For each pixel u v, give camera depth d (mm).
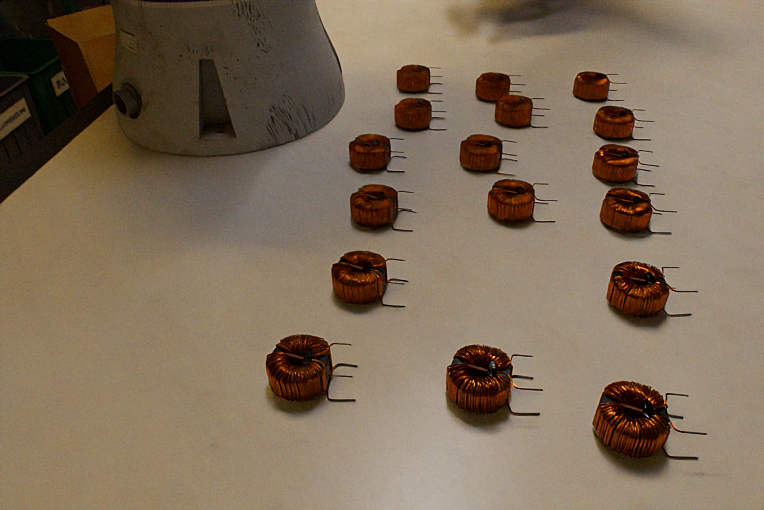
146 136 466
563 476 248
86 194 424
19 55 2087
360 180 430
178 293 341
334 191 420
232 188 426
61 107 1953
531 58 604
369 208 377
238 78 440
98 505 241
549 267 351
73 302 336
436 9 734
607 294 325
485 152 425
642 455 254
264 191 422
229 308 330
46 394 286
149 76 444
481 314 322
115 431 269
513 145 465
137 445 263
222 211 404
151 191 425
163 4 412
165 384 290
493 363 273
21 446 264
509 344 305
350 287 320
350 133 486
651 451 248
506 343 306
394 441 263
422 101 490
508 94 526
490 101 528
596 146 462
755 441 258
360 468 253
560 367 293
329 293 338
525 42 640
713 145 460
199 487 247
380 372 293
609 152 421
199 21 418
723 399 275
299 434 266
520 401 278
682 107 512
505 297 332
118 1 431
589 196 408
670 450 256
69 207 412
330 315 324
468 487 245
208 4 412
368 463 254
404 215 395
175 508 240
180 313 328
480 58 607
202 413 276
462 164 440
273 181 432
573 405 275
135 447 262
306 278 348
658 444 249
